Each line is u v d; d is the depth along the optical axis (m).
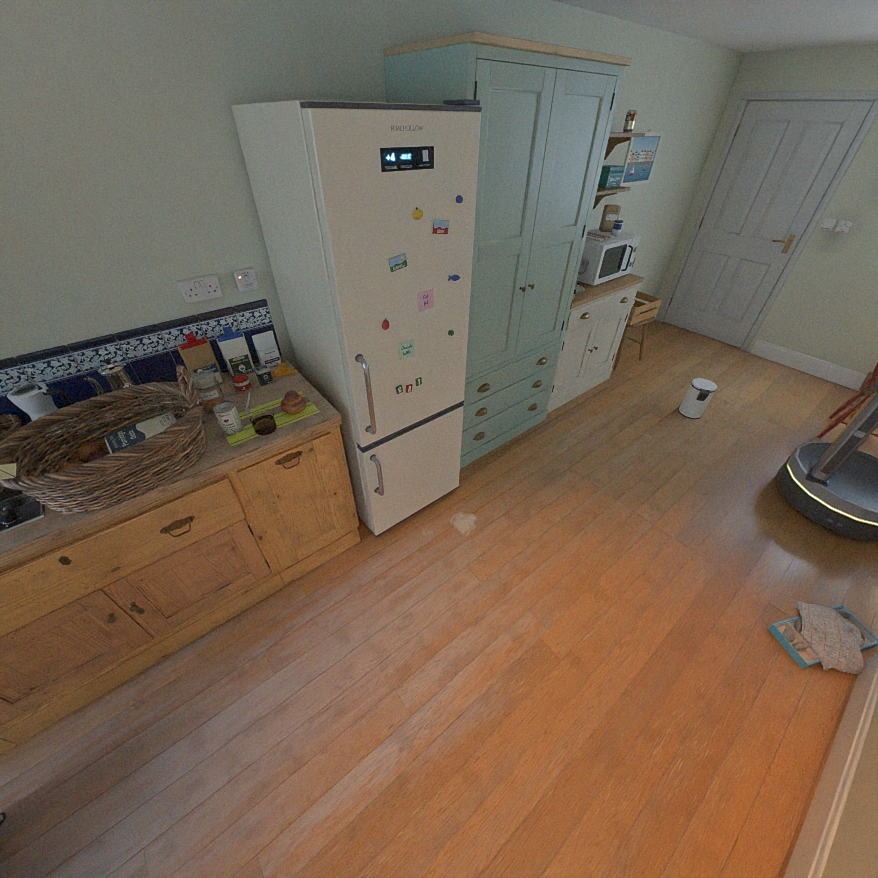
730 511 2.318
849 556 2.079
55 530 1.120
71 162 1.197
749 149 3.335
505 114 1.491
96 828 1.250
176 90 1.261
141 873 1.176
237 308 1.706
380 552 2.081
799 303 3.475
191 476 1.302
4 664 1.256
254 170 1.402
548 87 1.537
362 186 1.134
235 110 1.323
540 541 2.144
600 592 1.915
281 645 1.708
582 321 2.685
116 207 1.313
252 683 1.590
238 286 1.648
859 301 3.170
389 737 1.456
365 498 1.980
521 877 1.183
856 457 2.328
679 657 1.683
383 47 1.561
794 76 2.960
